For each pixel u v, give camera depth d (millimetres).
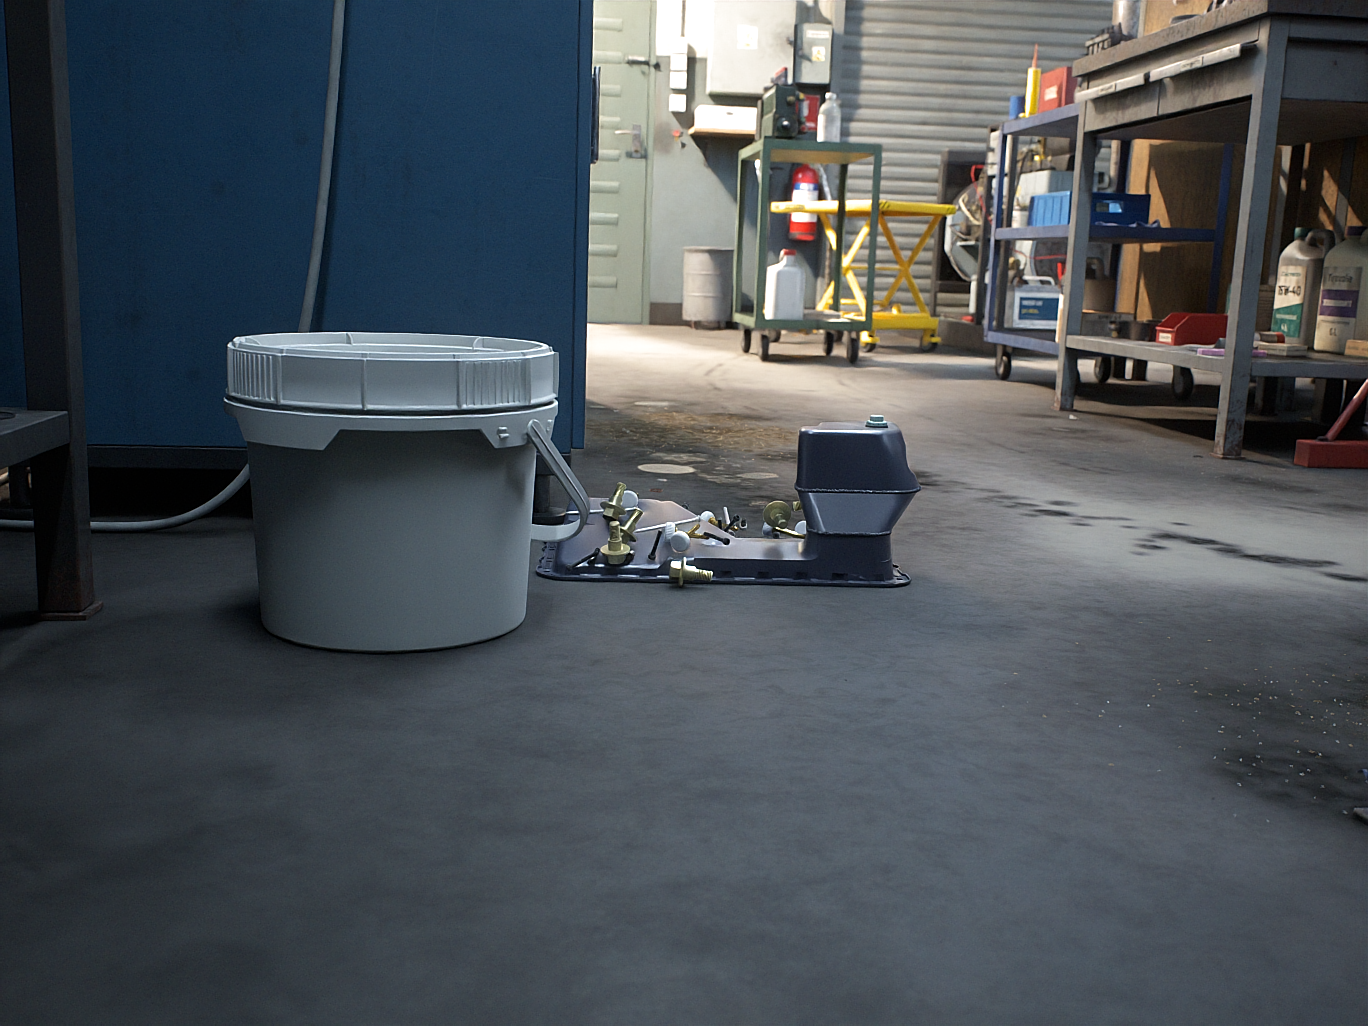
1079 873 798
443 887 752
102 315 1654
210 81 1617
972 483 2255
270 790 878
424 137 1656
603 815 857
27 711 1009
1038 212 4273
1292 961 703
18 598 1326
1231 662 1249
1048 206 4190
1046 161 6229
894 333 7435
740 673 1164
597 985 656
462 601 1200
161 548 1565
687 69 7141
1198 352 2785
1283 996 668
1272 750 1019
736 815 864
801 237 7198
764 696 1105
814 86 7231
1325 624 1402
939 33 7215
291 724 1001
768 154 4727
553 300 1711
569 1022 624
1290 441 3011
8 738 954
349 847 798
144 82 1609
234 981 649
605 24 7050
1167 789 934
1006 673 1191
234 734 977
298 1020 618
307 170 1648
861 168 7288
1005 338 4292
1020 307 5674
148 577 1427
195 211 1643
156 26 1598
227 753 940
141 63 1604
